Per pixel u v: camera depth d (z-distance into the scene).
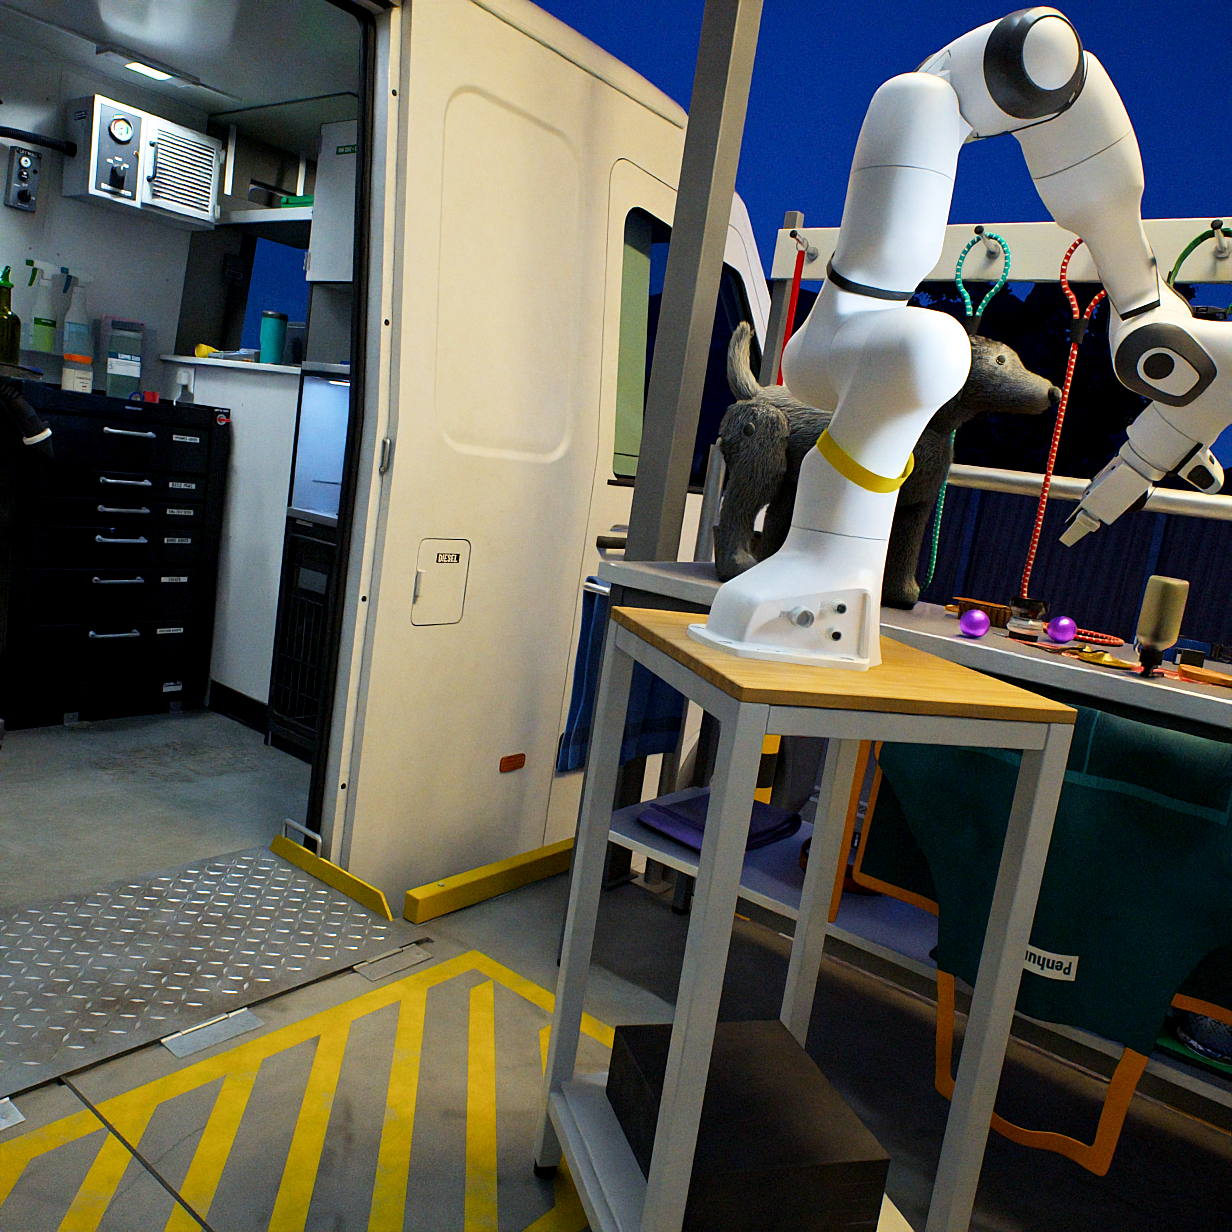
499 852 2.657
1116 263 1.286
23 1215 1.223
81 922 1.889
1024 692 1.113
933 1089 1.760
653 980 1.994
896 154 1.064
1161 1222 1.504
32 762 2.652
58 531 2.861
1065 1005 1.339
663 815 1.950
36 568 2.837
